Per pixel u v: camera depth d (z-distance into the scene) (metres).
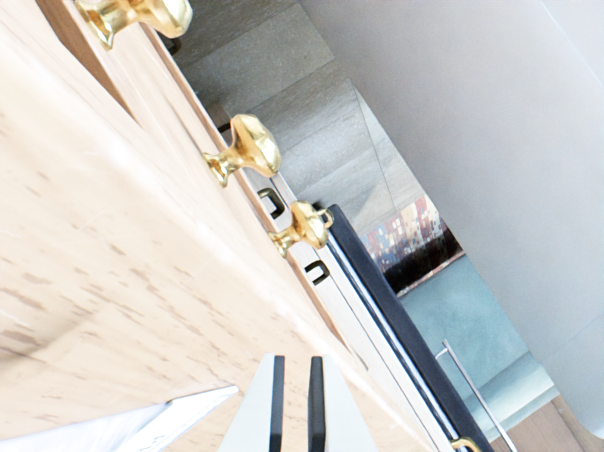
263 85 2.200
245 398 0.187
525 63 1.180
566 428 5.118
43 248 0.171
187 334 0.251
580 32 1.138
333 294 2.023
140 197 0.177
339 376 0.200
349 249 2.875
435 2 1.238
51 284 0.184
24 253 0.169
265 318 0.279
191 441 0.341
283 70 2.198
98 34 0.400
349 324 2.007
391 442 0.673
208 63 1.995
